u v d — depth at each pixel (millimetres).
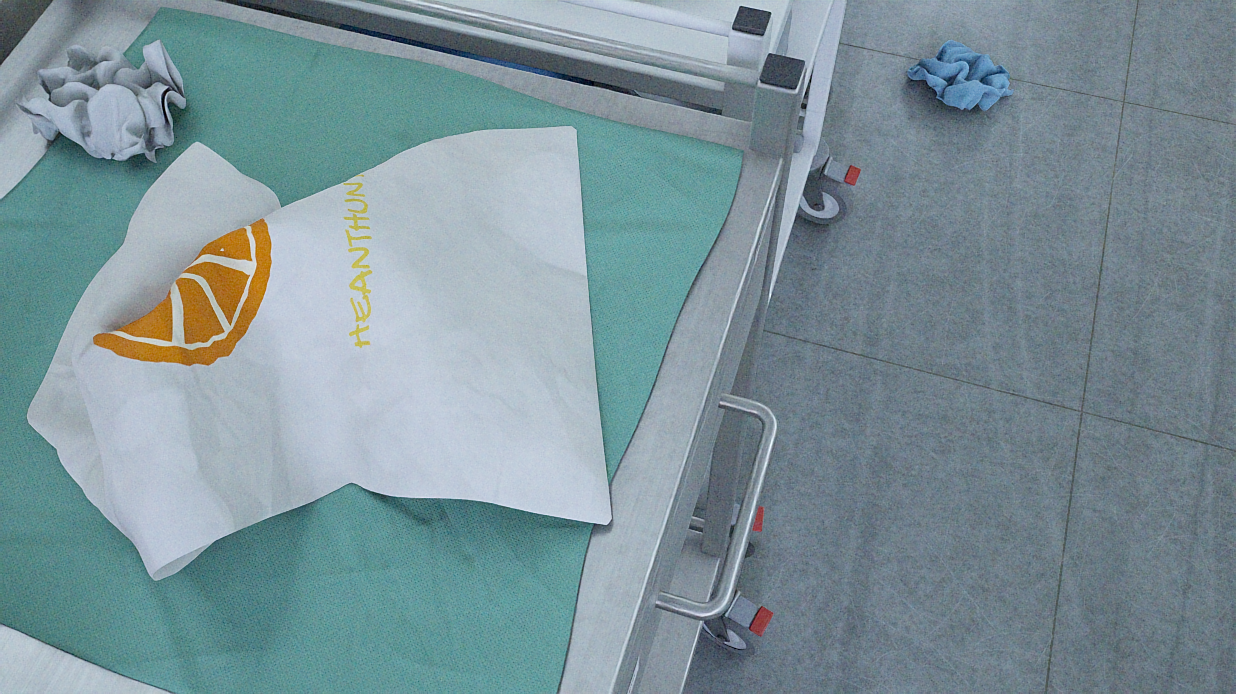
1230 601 1492
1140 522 1549
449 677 547
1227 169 1857
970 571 1516
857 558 1527
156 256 600
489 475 557
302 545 583
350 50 761
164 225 616
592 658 553
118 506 528
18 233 686
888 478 1586
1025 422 1628
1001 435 1618
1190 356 1680
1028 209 1821
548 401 592
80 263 675
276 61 757
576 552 579
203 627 562
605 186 699
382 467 574
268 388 585
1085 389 1654
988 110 1929
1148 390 1652
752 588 1508
